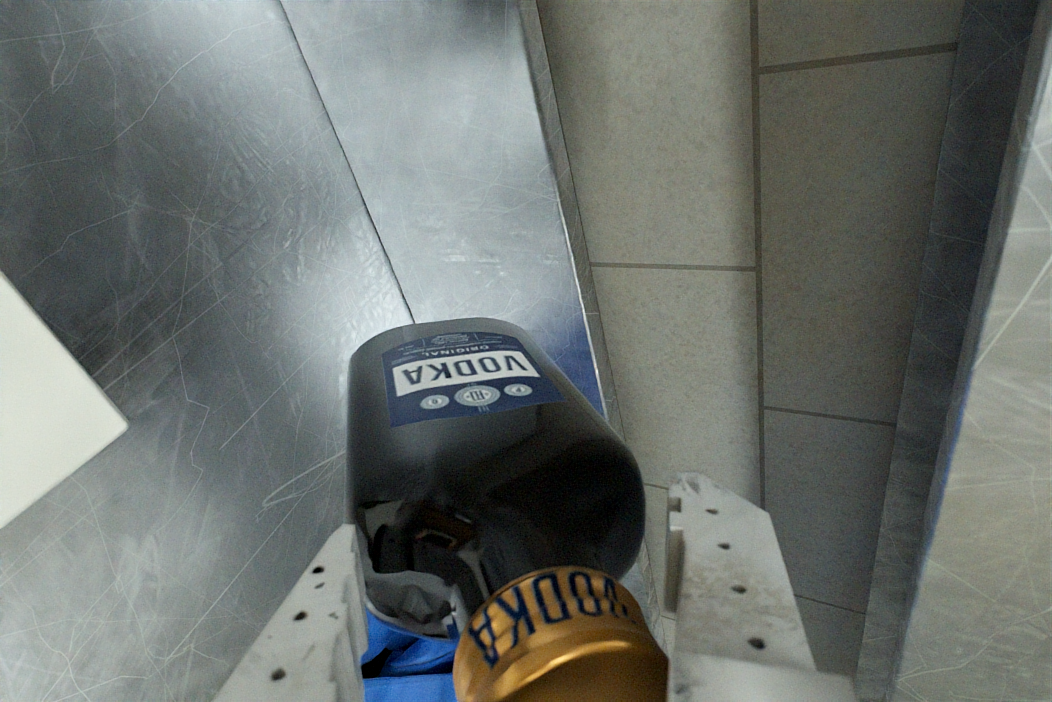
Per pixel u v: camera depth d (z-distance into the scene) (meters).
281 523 0.250
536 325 0.271
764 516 0.101
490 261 0.260
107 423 0.111
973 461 0.105
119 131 0.184
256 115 0.223
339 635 0.080
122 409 0.192
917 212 0.205
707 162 0.226
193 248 0.207
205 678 0.227
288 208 0.239
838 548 0.323
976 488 0.108
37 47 0.165
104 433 0.110
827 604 0.356
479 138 0.224
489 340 0.177
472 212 0.247
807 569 0.345
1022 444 0.099
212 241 0.213
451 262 0.271
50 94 0.168
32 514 0.174
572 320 0.260
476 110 0.217
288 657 0.077
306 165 0.244
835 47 0.186
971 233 0.200
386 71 0.224
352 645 0.085
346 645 0.082
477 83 0.210
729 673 0.059
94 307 0.182
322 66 0.236
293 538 0.256
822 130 0.202
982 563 0.118
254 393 0.233
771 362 0.269
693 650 0.073
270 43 0.225
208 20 0.204
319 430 0.263
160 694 0.212
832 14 0.182
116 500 0.193
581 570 0.093
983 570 0.119
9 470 0.099
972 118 0.180
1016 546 0.112
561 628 0.082
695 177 0.232
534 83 0.202
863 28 0.180
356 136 0.250
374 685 0.281
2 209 0.161
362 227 0.273
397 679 0.288
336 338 0.266
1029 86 0.075
